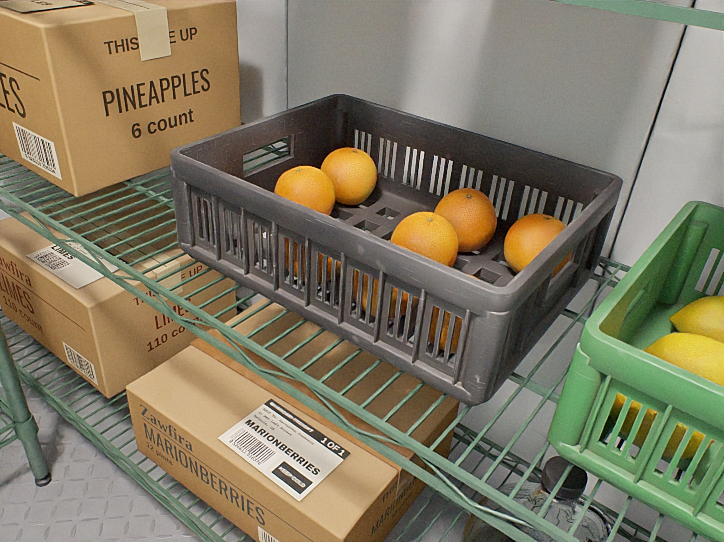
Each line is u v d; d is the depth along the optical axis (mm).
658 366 416
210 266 708
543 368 957
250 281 661
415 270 514
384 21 881
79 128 796
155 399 891
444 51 843
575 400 470
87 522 1053
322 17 945
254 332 622
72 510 1070
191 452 865
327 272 596
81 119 793
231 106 981
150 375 930
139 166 891
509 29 776
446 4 814
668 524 931
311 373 955
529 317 558
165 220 1200
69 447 1181
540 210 851
